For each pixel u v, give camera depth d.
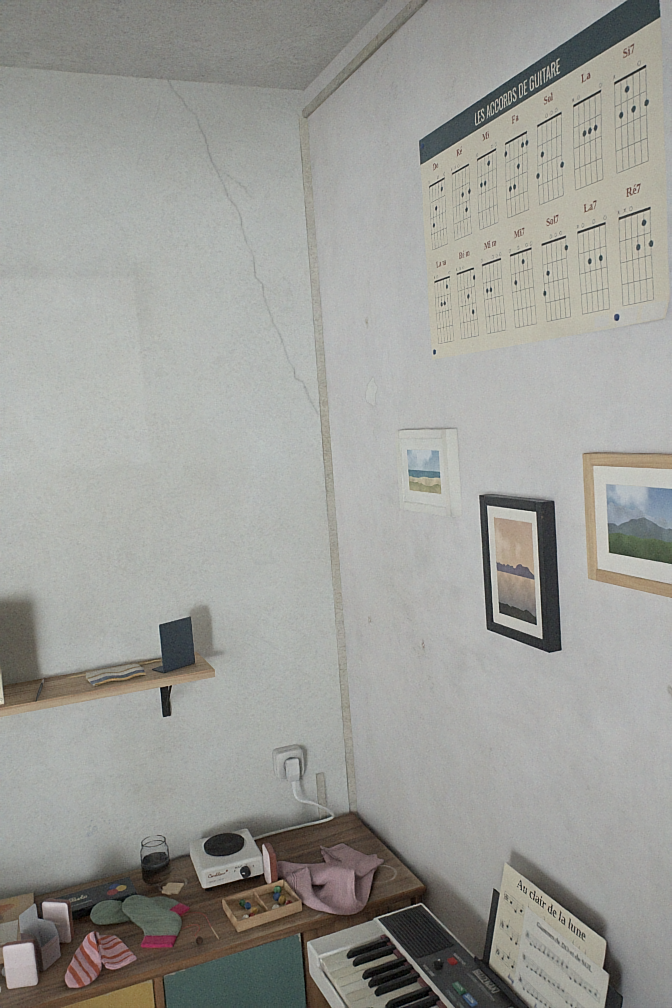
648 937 1.297
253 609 2.215
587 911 1.433
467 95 1.504
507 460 1.510
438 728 1.862
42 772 2.040
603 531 1.262
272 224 2.164
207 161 2.091
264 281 2.166
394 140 1.765
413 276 1.752
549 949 1.422
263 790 2.260
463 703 1.748
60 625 2.033
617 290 1.208
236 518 2.181
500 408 1.512
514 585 1.494
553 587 1.405
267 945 1.830
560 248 1.308
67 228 1.978
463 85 1.512
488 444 1.560
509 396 1.483
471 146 1.503
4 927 1.870
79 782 2.075
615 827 1.342
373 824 2.265
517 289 1.421
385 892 1.940
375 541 2.062
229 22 1.771
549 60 1.289
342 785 2.348
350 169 1.972
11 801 2.017
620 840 1.334
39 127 1.940
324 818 2.323
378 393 1.961
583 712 1.386
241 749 2.228
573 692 1.405
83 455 2.026
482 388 1.559
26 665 2.009
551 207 1.316
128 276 2.038
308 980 1.891
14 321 1.948
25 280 1.951
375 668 2.143
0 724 1.996
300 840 2.206
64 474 2.013
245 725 2.228
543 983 1.424
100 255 2.010
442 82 1.574
